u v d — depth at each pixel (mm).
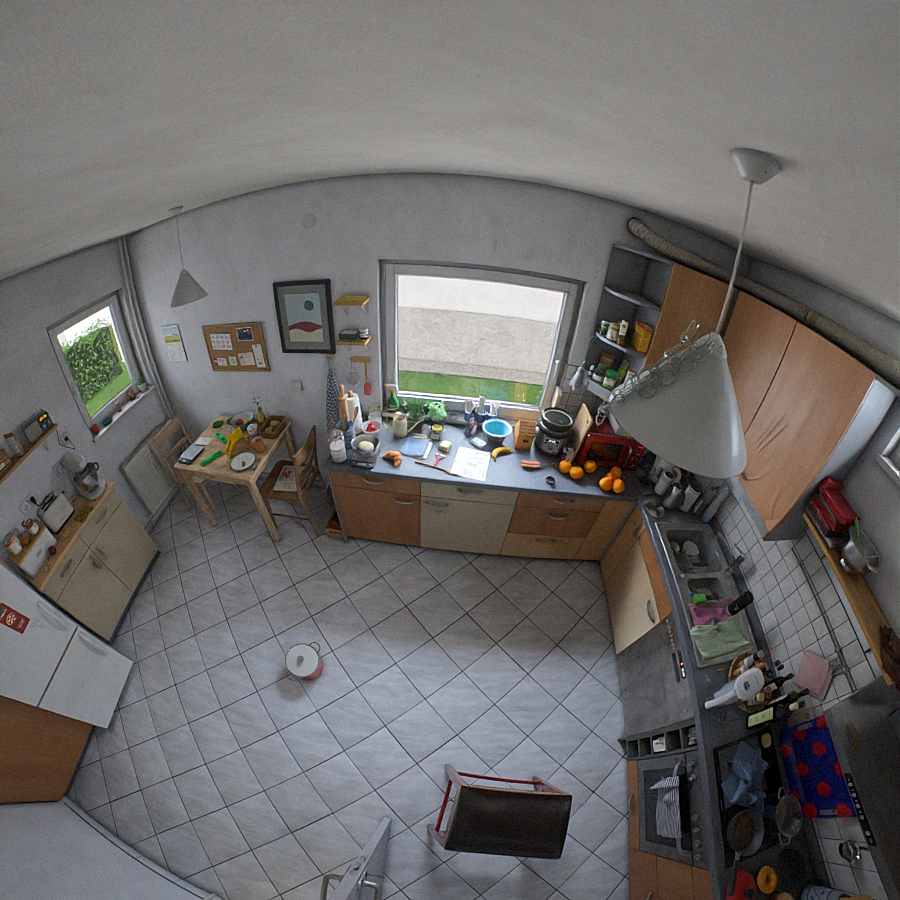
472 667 1917
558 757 1427
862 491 701
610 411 2141
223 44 122
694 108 206
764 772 598
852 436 678
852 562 610
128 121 181
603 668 1887
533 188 1417
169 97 176
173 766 1002
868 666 454
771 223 518
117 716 1080
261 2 84
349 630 2048
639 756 1202
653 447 531
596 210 1441
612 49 151
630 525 2082
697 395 493
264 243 1674
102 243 1279
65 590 1107
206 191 998
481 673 1886
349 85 304
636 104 263
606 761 1365
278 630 1962
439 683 1821
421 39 185
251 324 2034
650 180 697
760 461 1188
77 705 809
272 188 1437
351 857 870
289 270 1802
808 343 843
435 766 1396
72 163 197
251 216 1546
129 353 1981
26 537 915
